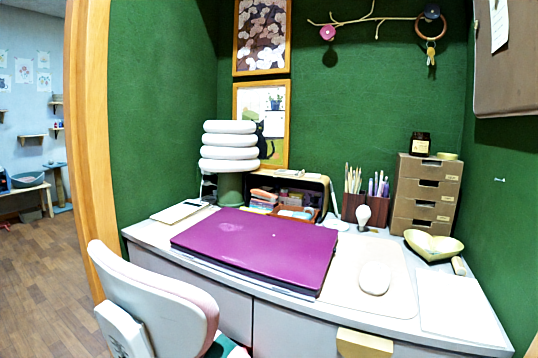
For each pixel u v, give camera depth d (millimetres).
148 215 718
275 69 821
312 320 377
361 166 749
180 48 763
